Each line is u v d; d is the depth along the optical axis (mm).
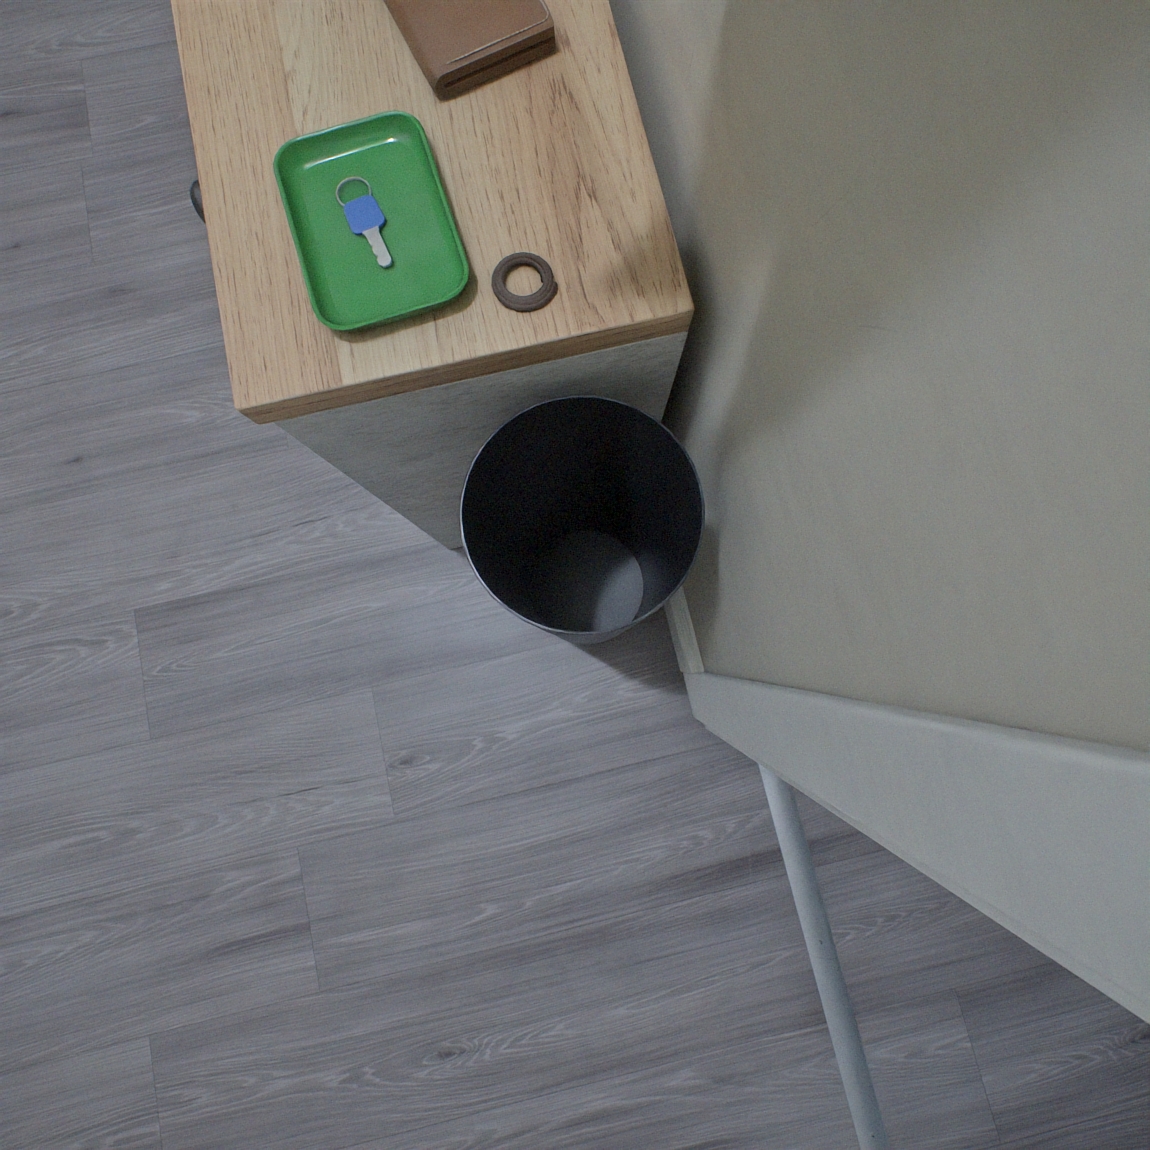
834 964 737
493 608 804
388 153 359
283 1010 733
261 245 354
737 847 760
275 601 805
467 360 345
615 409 394
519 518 573
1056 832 161
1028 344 148
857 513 252
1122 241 120
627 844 760
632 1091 719
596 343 361
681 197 384
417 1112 716
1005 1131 713
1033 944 201
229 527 820
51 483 829
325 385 341
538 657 794
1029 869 176
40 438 839
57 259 879
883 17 171
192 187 412
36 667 793
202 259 878
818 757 336
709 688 621
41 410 845
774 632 401
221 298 349
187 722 783
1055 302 138
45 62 927
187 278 874
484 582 370
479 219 356
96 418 843
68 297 870
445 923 747
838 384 243
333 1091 720
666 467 430
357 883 754
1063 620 157
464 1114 716
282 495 827
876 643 262
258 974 739
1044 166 133
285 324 347
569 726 781
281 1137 713
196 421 842
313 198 355
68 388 850
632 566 800
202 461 834
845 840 761
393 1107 717
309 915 748
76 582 809
